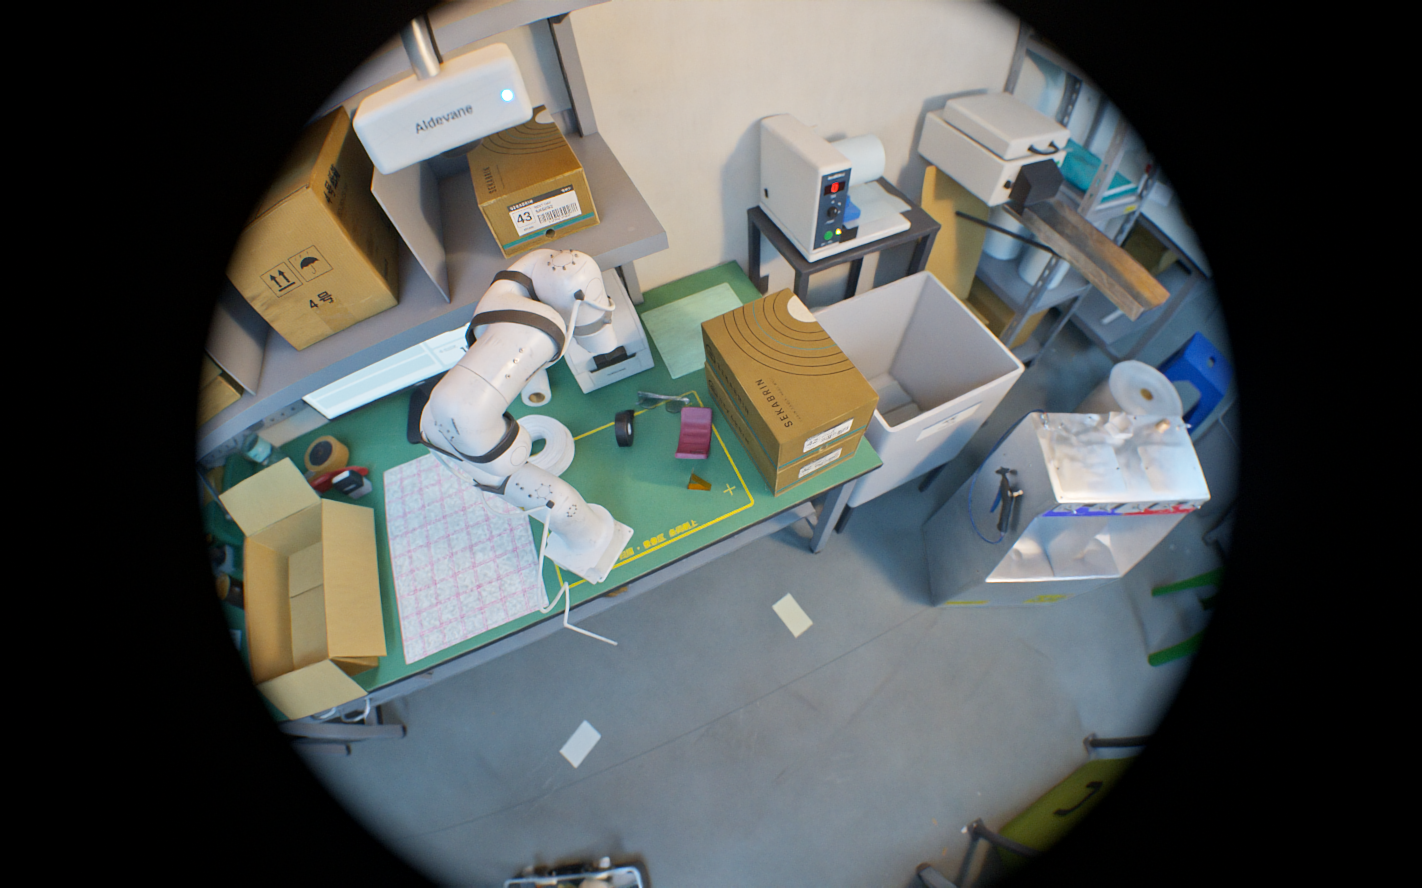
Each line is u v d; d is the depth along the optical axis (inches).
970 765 53.16
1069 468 37.82
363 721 55.44
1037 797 49.98
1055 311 89.29
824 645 62.21
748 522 38.91
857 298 50.94
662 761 56.38
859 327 55.81
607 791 54.85
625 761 56.57
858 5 36.35
